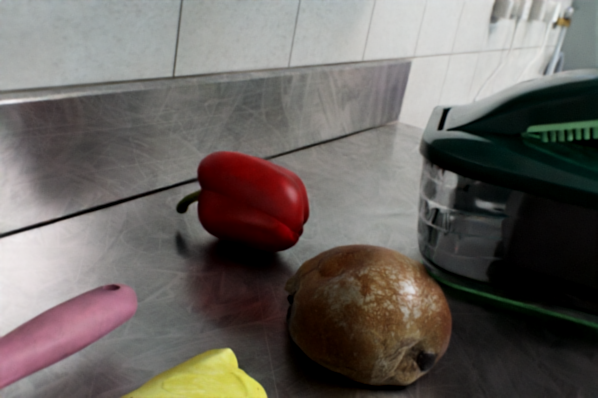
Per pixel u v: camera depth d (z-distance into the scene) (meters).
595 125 0.482
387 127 1.004
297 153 0.784
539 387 0.394
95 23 0.492
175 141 0.591
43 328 0.305
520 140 0.487
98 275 0.431
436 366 0.397
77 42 0.484
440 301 0.380
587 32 2.129
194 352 0.368
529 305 0.491
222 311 0.415
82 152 0.499
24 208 0.469
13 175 0.451
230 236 0.481
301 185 0.501
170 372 0.298
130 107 0.527
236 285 0.450
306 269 0.401
